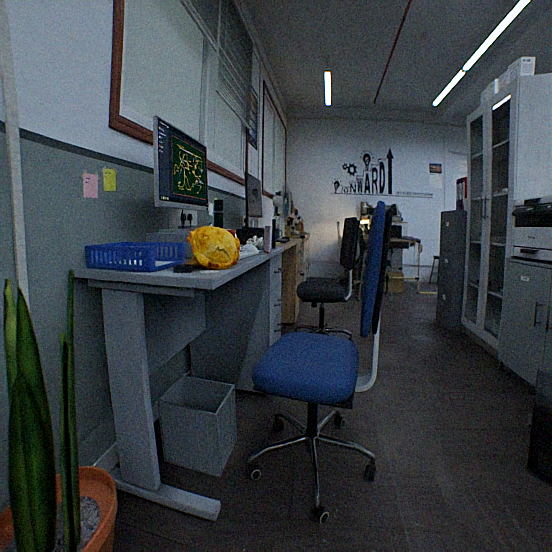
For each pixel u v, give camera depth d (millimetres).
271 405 1649
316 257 6000
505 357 1810
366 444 1299
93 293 1006
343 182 5788
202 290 1699
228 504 971
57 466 823
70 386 540
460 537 814
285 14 2972
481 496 945
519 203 1728
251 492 1035
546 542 816
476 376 1823
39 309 770
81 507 653
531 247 1609
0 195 661
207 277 797
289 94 5174
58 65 801
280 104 5070
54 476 560
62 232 852
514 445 1176
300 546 820
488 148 2161
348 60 3884
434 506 923
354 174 5735
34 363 509
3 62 657
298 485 1075
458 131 5257
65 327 867
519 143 1793
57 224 830
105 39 983
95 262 891
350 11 2849
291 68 4221
